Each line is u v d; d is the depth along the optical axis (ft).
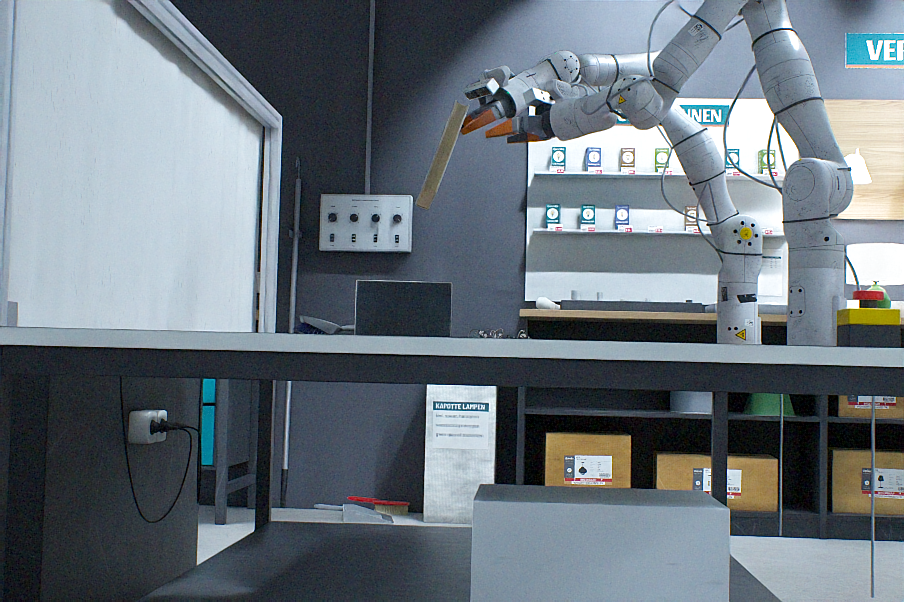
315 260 18.977
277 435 18.863
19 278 6.039
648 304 17.478
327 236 18.750
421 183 18.922
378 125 19.026
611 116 7.481
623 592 6.145
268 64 19.215
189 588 7.847
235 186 10.404
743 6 7.494
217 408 16.830
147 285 8.186
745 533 16.903
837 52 18.557
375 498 18.381
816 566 14.374
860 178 17.883
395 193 18.943
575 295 17.828
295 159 19.094
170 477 11.260
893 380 5.193
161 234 8.407
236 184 10.449
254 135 11.168
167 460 11.159
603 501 6.327
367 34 19.123
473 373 5.306
